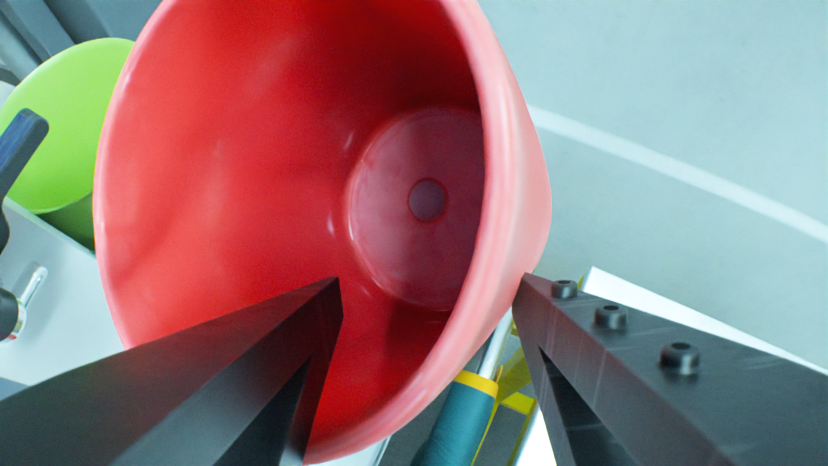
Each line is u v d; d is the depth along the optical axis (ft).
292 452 0.246
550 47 1.711
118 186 0.392
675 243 2.364
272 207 0.524
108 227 0.385
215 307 0.430
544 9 1.576
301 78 0.464
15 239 0.630
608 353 0.180
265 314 0.244
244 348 0.199
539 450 1.093
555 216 2.639
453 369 0.232
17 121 0.550
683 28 1.394
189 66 0.391
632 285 1.245
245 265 0.480
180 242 0.434
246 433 0.242
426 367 0.235
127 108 0.378
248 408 0.197
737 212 1.951
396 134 0.577
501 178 0.218
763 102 1.472
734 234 2.086
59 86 0.978
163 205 0.425
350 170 0.599
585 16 1.528
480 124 0.530
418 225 0.562
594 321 0.215
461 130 0.540
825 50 1.192
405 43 0.416
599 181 2.210
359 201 0.602
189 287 0.424
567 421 0.238
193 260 0.438
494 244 0.220
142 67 0.367
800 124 1.462
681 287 2.711
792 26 1.191
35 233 0.665
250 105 0.457
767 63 1.341
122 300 0.375
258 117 0.472
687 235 2.261
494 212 0.219
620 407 0.170
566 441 0.233
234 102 0.444
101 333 0.896
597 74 1.725
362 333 0.496
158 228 0.419
